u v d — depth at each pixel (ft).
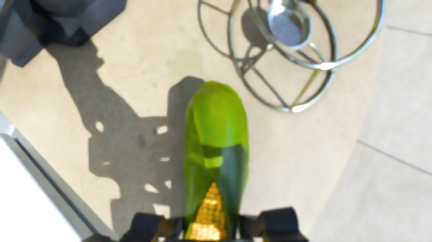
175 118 0.512
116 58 0.745
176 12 0.535
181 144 0.480
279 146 0.187
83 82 0.874
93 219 1.069
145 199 0.541
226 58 0.374
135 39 0.679
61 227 0.980
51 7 0.934
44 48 1.149
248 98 0.301
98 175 0.721
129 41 0.701
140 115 0.624
